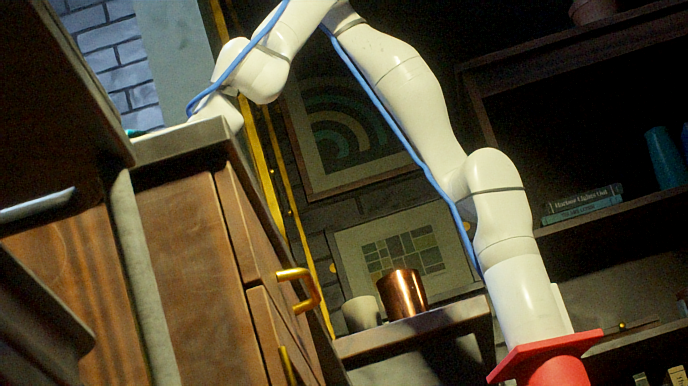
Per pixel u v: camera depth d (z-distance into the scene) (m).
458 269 3.973
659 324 3.657
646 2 4.196
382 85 2.347
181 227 1.445
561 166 4.031
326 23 2.398
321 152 4.141
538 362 2.166
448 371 2.680
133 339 1.411
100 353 1.410
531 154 4.054
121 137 1.230
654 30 3.807
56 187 1.268
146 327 1.193
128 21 4.375
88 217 1.461
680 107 4.051
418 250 4.005
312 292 1.688
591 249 3.851
